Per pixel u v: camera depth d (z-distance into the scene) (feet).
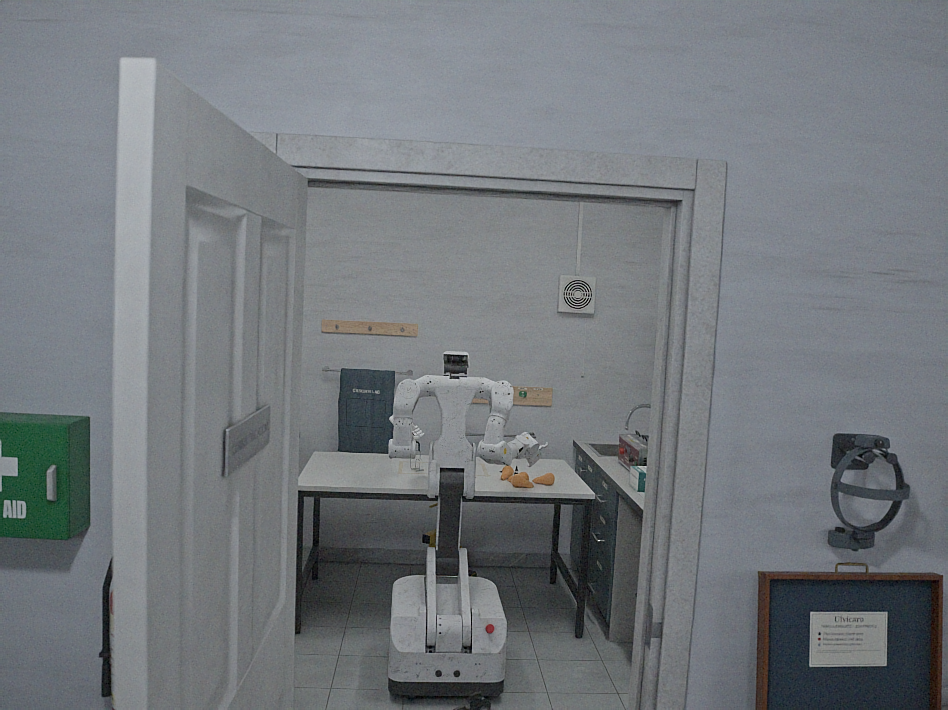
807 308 6.091
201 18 5.649
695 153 5.939
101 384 5.830
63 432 5.443
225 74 5.693
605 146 5.896
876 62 5.960
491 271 16.560
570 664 12.561
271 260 4.810
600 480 14.508
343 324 16.430
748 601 6.267
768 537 6.231
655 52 5.858
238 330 4.160
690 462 6.086
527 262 16.587
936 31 5.966
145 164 2.806
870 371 6.164
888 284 6.113
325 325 16.411
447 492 11.957
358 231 16.333
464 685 11.094
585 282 16.497
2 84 5.604
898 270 6.109
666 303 6.173
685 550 6.144
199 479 3.589
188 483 3.465
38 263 5.728
